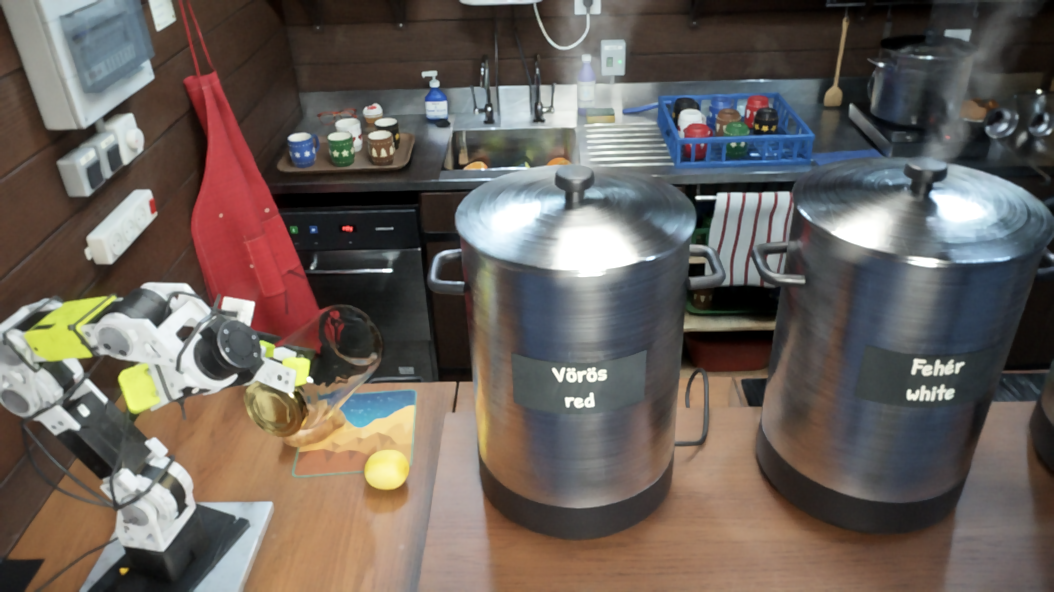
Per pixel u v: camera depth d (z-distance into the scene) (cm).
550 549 100.4
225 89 219.0
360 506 121.0
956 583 94.4
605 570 97.5
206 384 87.3
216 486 125.4
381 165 245.3
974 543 99.3
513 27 265.0
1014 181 235.4
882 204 85.8
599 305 81.4
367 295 259.2
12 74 132.2
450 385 145.3
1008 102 278.8
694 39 273.1
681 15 269.0
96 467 98.7
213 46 211.7
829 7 267.3
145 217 166.9
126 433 97.8
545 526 98.8
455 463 113.9
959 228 81.4
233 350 86.1
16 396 93.2
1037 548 98.3
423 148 258.1
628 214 85.6
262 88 247.4
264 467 128.7
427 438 133.4
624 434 91.6
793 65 277.5
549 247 81.3
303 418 102.4
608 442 91.3
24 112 134.7
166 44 185.5
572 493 95.1
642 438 93.5
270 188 237.6
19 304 132.4
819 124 266.0
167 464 103.0
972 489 106.8
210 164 195.4
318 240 249.1
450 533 103.1
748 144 251.4
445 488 109.9
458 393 143.3
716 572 96.7
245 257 208.6
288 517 119.5
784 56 275.9
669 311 87.0
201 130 203.3
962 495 106.0
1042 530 100.6
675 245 82.4
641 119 275.0
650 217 85.8
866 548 99.1
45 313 93.2
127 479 98.7
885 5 266.9
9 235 130.3
